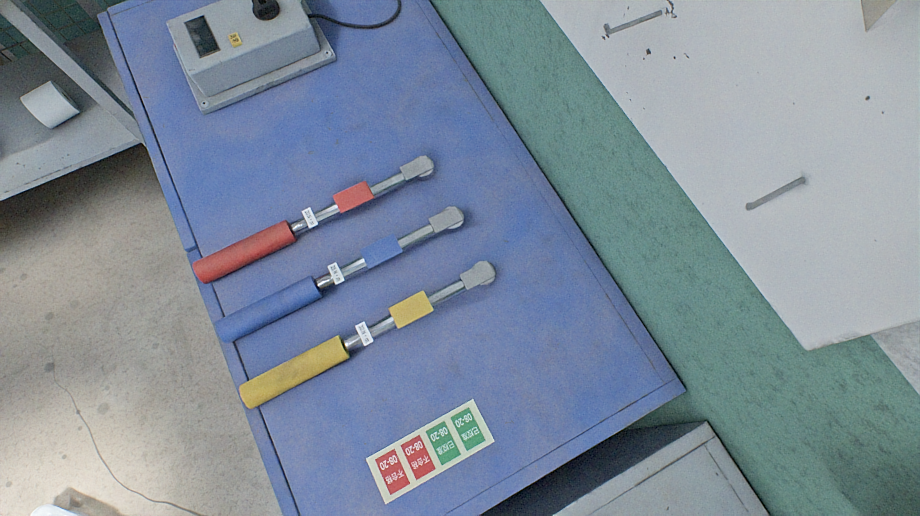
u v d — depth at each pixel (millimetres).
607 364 670
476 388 660
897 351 347
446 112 803
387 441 638
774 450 544
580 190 687
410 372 667
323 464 629
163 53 842
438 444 635
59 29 1423
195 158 775
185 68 817
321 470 627
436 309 695
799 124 308
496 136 788
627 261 656
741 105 341
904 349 341
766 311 451
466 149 780
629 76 437
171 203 752
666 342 661
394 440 638
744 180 370
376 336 661
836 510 493
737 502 614
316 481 623
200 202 750
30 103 1222
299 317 692
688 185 432
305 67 819
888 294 306
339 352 644
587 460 869
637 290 668
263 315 662
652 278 615
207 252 724
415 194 754
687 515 610
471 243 728
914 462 378
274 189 757
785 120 316
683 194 483
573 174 684
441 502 615
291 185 760
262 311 662
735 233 406
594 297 701
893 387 364
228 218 742
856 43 257
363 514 610
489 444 637
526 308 695
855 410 408
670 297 597
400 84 821
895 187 273
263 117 800
